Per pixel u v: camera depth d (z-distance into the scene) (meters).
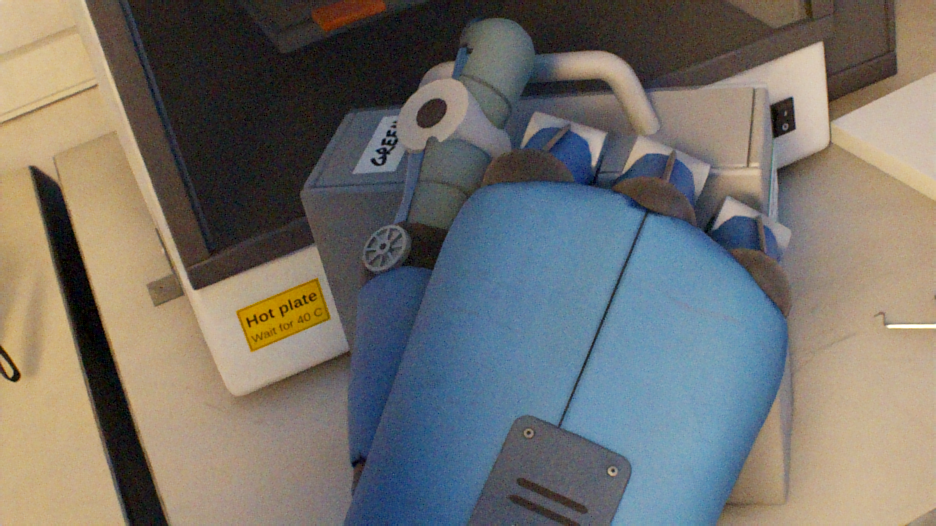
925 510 0.592
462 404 0.347
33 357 0.857
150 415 0.778
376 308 0.391
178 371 0.810
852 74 0.886
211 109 0.882
